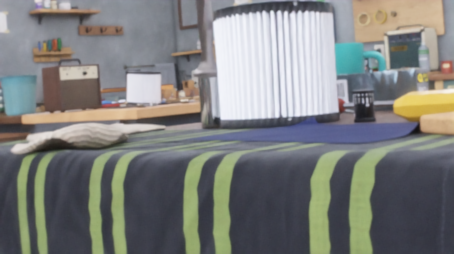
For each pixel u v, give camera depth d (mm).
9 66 4996
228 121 719
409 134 489
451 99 606
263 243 382
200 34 790
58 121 2463
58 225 506
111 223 466
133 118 2200
